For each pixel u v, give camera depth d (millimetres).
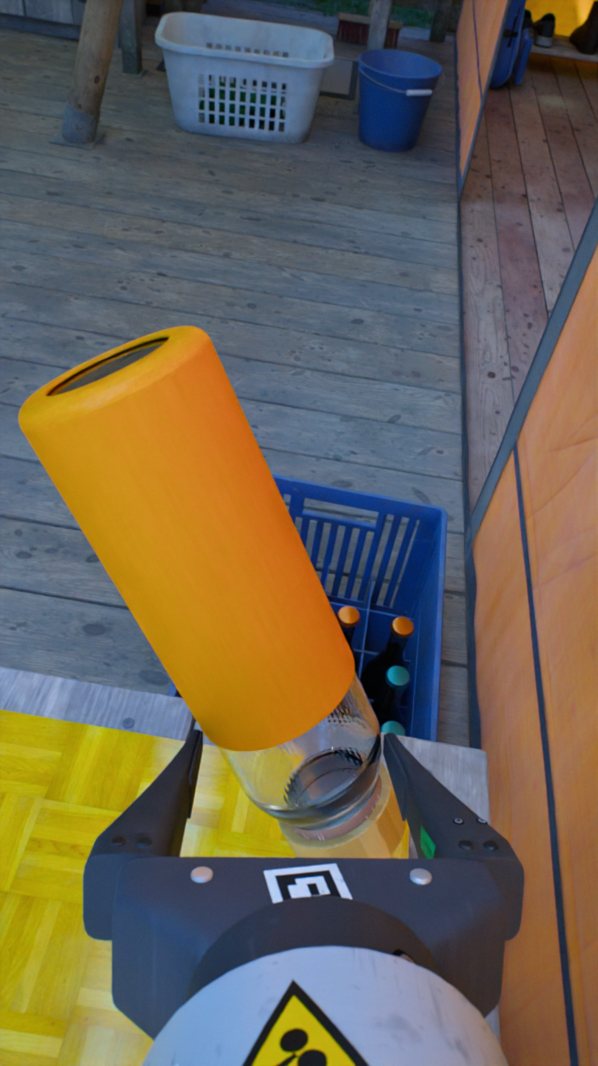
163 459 230
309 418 1610
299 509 1114
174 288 1907
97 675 1135
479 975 187
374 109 2580
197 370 234
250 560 253
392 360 1793
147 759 466
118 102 2720
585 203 2556
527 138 2925
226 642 259
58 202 2159
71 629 1185
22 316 1751
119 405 221
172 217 2167
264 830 444
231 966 155
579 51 3477
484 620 1164
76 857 423
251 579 254
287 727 278
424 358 1813
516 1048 760
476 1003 188
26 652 1149
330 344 1811
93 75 2280
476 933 184
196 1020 134
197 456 235
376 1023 124
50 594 1231
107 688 497
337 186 2436
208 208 2231
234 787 460
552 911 726
